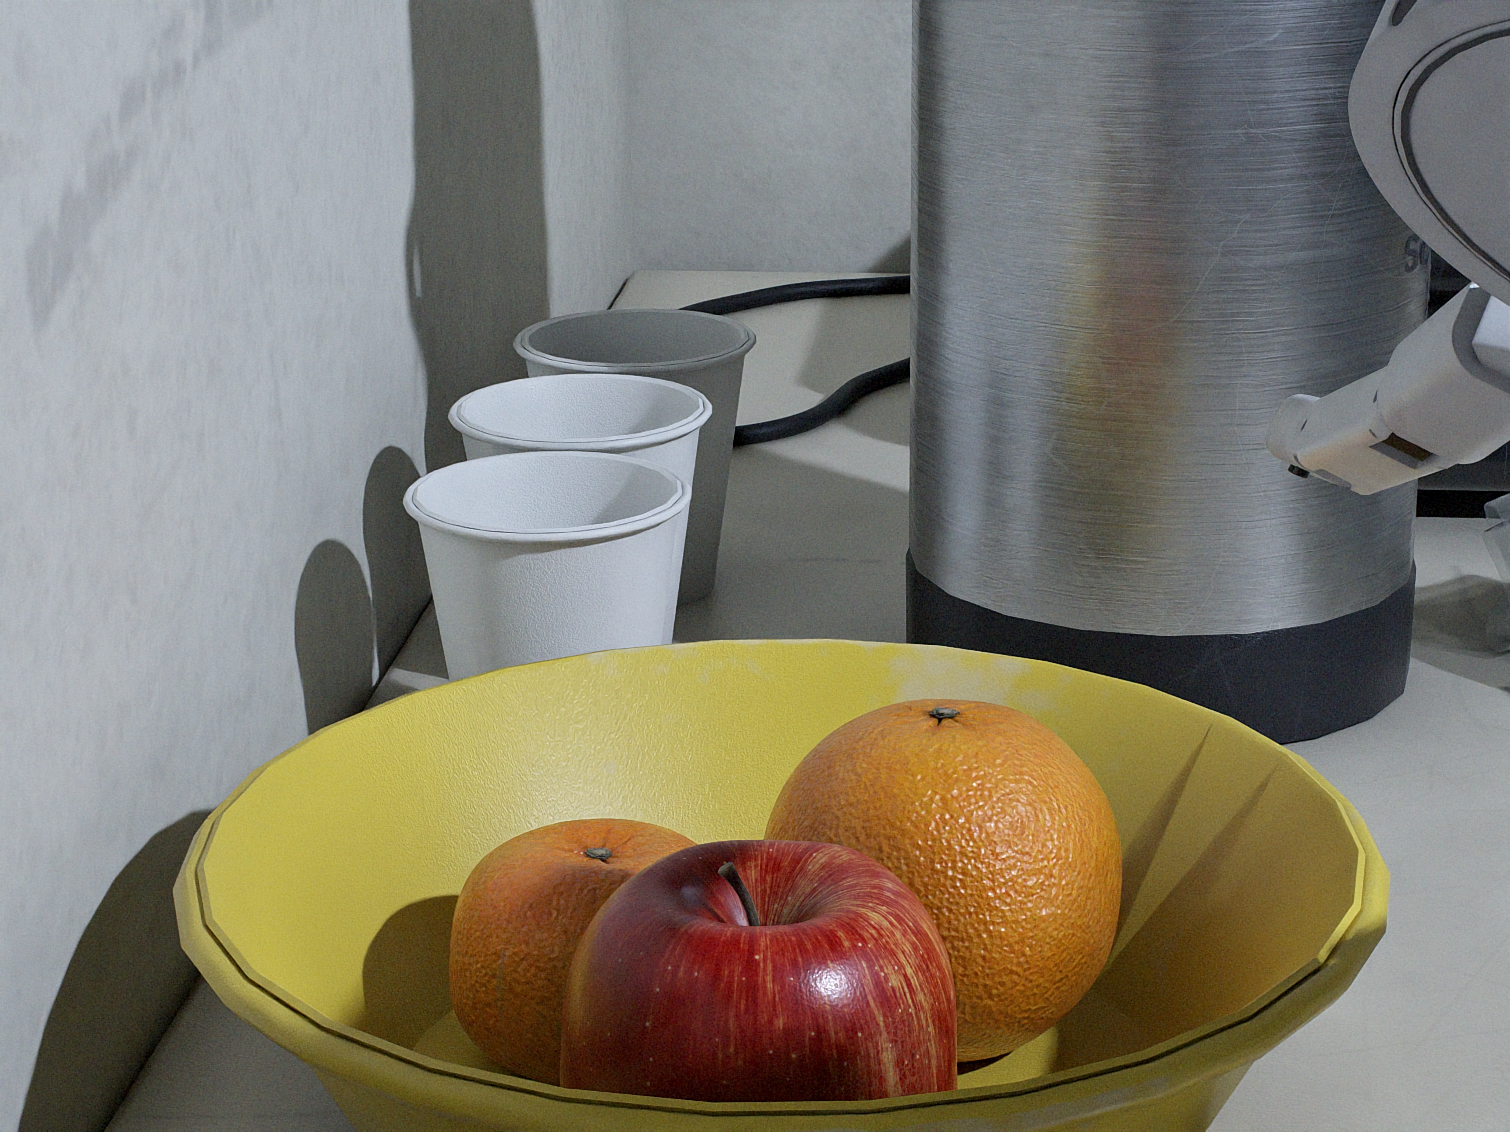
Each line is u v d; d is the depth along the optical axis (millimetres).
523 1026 636
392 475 916
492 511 822
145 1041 684
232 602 746
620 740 729
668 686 734
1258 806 668
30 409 600
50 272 610
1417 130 309
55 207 612
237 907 623
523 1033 637
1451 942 721
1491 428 438
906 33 1349
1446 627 923
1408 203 324
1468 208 319
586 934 589
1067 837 637
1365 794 804
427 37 950
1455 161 311
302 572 813
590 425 901
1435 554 987
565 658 729
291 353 796
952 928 627
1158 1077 537
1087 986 652
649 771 729
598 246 1291
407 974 679
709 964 563
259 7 758
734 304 1291
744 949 564
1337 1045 673
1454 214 321
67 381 621
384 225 898
